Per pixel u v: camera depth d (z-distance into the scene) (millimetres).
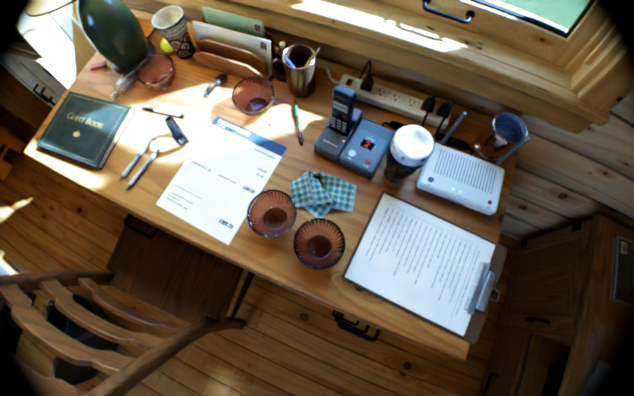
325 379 1239
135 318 744
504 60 614
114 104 795
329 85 816
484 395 1029
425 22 652
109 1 674
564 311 864
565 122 652
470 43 630
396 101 758
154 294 912
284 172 736
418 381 1224
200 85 829
